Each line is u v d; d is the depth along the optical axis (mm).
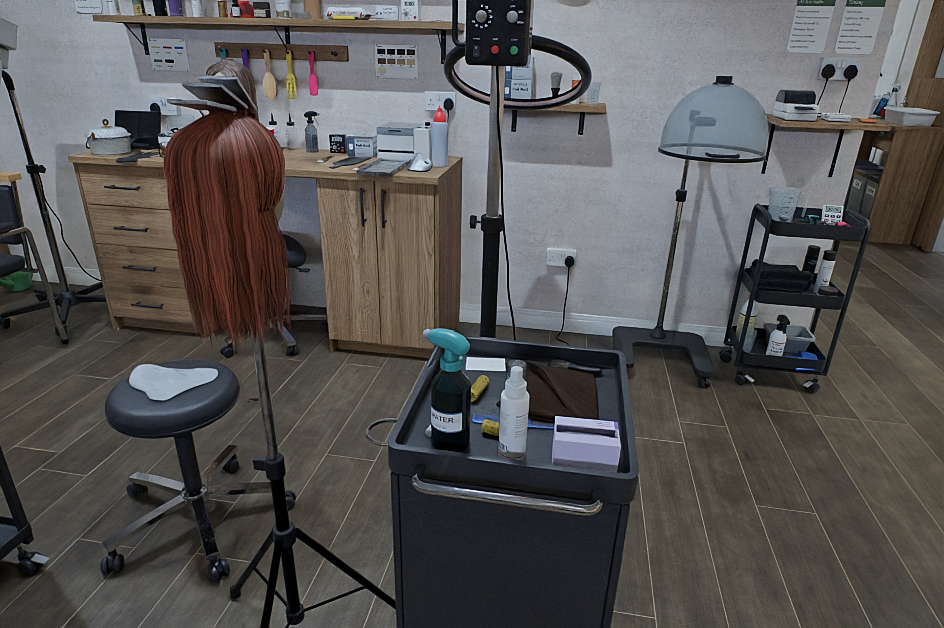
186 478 1830
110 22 3037
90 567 1738
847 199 5425
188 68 3056
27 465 2143
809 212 2693
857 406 2633
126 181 2784
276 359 2898
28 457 2183
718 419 2514
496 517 912
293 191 3228
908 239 4902
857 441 2394
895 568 1805
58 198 3505
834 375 2883
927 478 2194
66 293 3241
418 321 2808
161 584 1690
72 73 3181
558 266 3135
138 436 1586
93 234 2933
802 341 2789
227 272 948
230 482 2086
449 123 2941
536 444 962
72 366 2791
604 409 1060
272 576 1273
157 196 2787
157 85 3125
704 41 2611
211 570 1680
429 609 1019
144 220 2850
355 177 2561
